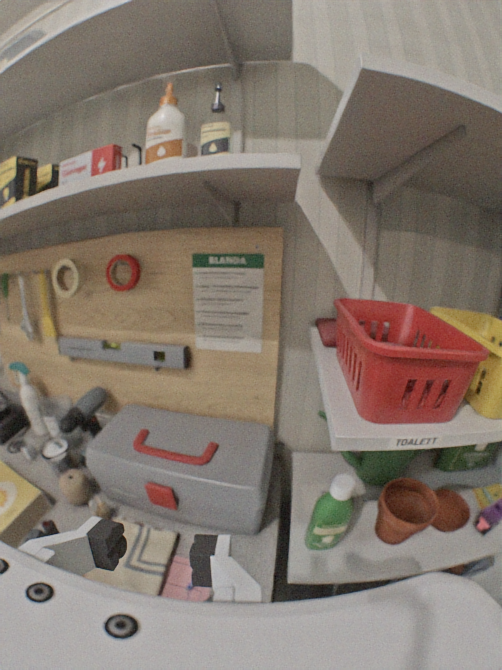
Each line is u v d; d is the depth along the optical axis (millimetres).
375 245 485
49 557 54
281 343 603
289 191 371
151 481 453
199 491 437
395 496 447
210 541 84
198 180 303
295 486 575
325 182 468
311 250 523
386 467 521
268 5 197
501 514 336
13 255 588
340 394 288
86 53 253
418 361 199
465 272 477
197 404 659
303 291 555
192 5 191
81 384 703
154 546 423
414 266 497
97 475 488
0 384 847
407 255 492
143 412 616
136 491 477
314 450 700
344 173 415
